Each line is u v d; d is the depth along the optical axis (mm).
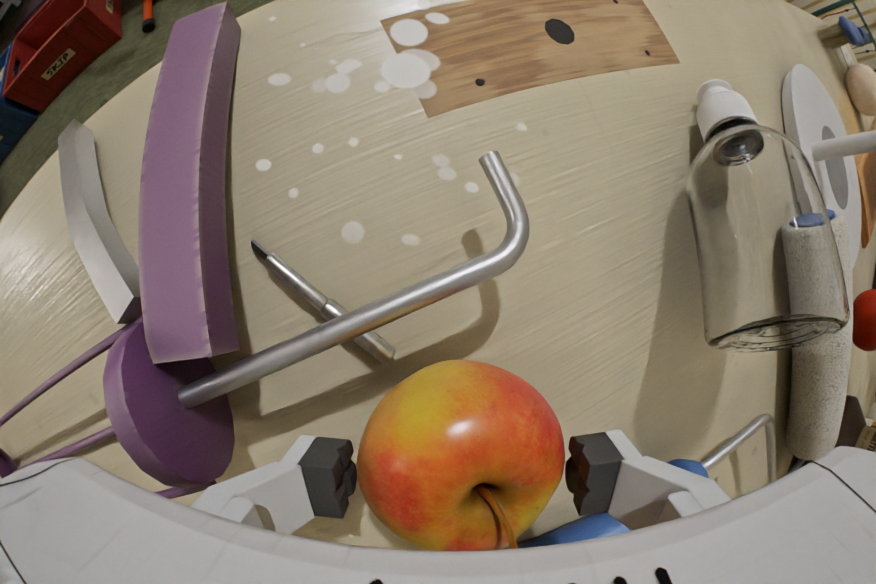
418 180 120
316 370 120
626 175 132
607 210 132
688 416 149
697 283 143
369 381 123
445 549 75
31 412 95
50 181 92
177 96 82
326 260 118
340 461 82
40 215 92
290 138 112
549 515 140
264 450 119
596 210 131
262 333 116
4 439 88
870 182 178
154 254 80
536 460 78
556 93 125
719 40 139
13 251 89
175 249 81
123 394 61
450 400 81
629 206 134
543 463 79
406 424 80
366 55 113
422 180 121
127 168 101
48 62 480
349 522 126
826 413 126
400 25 114
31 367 95
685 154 137
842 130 153
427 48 116
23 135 622
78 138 80
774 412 168
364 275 120
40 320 96
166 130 82
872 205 180
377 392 124
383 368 123
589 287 133
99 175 99
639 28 129
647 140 133
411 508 72
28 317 94
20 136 606
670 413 146
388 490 74
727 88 117
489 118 122
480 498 82
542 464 79
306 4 107
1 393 88
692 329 144
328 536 125
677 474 60
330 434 122
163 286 80
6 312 89
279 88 110
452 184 122
